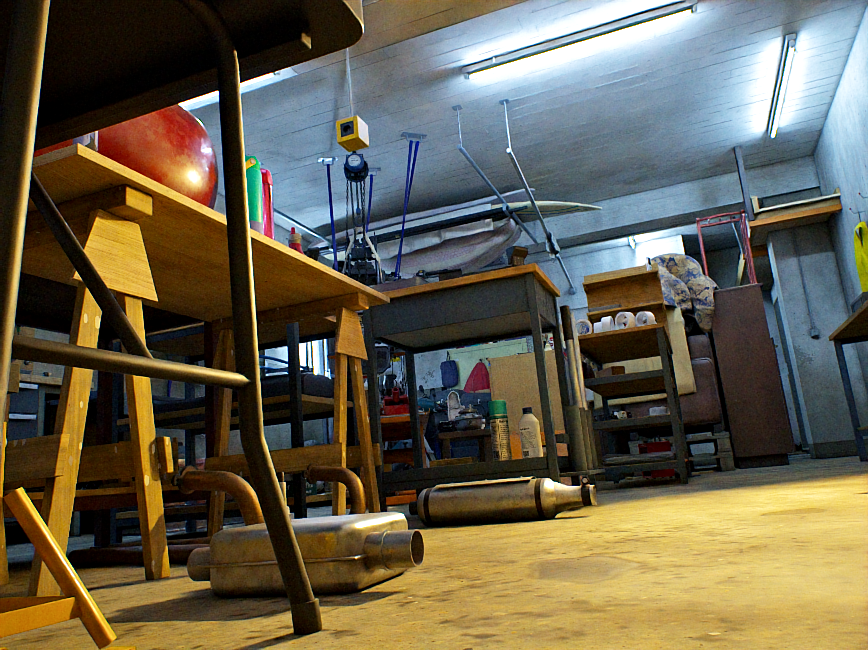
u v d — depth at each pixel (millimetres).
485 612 719
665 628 583
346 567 922
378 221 7102
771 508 1637
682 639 543
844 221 5993
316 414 3085
